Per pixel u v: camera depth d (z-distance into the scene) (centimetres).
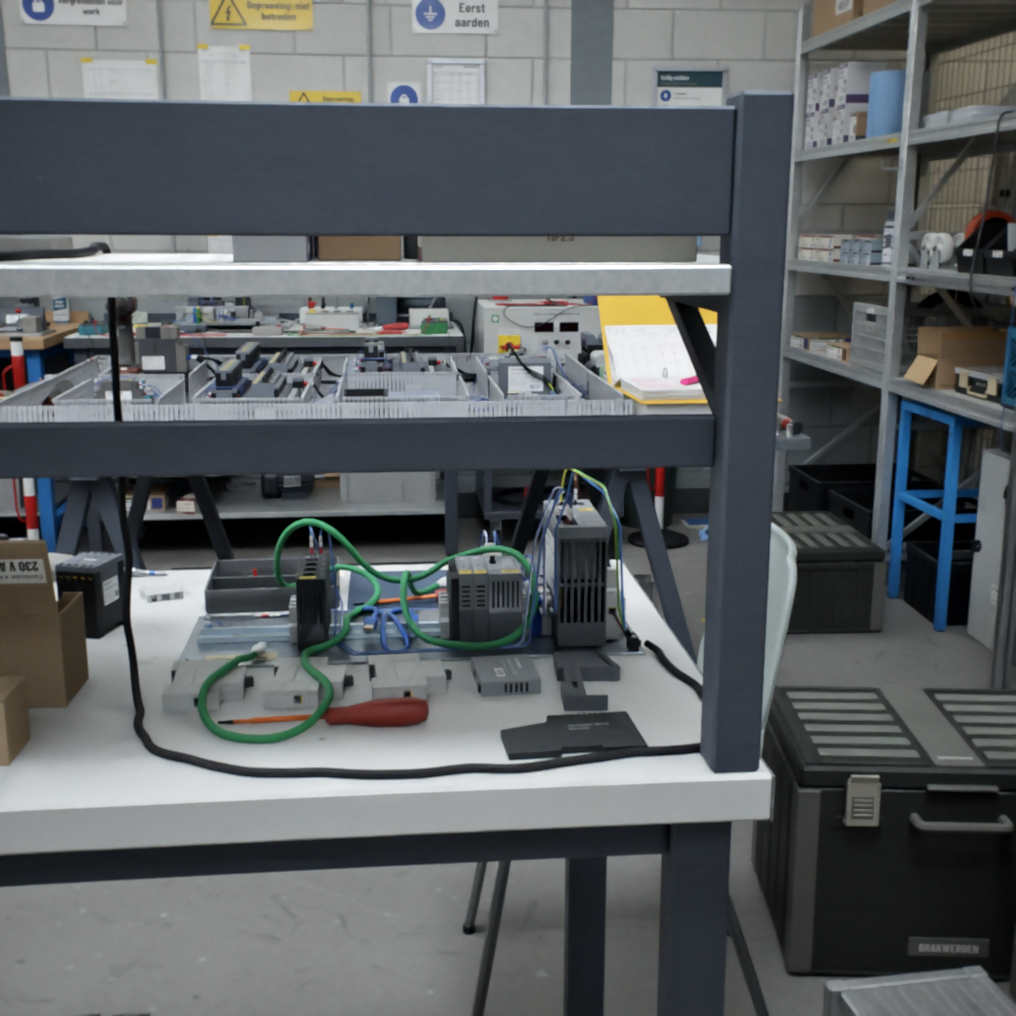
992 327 421.5
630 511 550.6
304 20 517.3
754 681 97.7
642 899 250.3
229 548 361.4
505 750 103.2
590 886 164.0
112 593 133.0
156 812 95.0
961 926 222.0
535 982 223.2
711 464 96.1
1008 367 361.9
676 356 298.5
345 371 318.0
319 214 87.5
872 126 459.5
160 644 129.5
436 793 96.8
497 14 523.7
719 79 538.0
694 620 424.5
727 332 91.9
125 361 314.4
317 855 100.8
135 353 329.2
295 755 102.6
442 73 526.8
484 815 97.6
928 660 386.7
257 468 92.9
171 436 91.7
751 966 191.6
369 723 107.9
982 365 404.1
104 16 510.0
